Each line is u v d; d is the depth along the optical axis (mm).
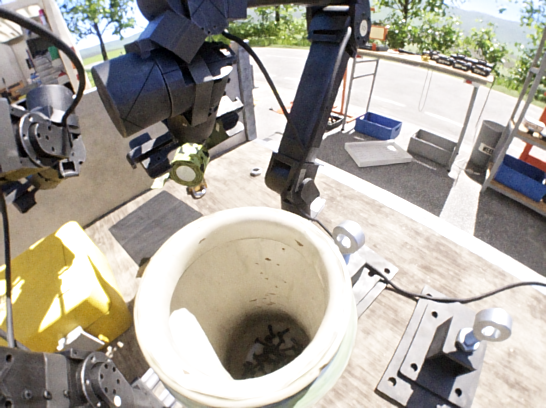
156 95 144
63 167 218
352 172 1687
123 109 130
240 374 260
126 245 440
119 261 411
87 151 419
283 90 3447
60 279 242
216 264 173
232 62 182
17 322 187
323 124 343
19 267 249
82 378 134
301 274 177
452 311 322
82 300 229
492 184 1406
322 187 582
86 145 412
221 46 184
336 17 261
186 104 170
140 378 258
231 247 174
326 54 290
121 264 406
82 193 447
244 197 556
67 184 410
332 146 1991
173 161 310
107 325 273
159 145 246
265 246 179
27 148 141
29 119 146
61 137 188
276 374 79
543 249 1080
